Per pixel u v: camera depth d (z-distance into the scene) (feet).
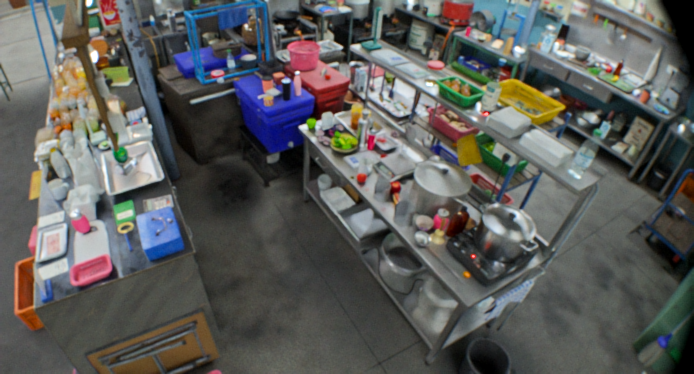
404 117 9.613
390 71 7.545
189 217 10.685
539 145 5.155
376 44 8.335
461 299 5.557
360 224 9.288
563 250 9.460
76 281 5.314
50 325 5.382
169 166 11.563
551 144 5.109
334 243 9.852
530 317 8.043
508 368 6.360
